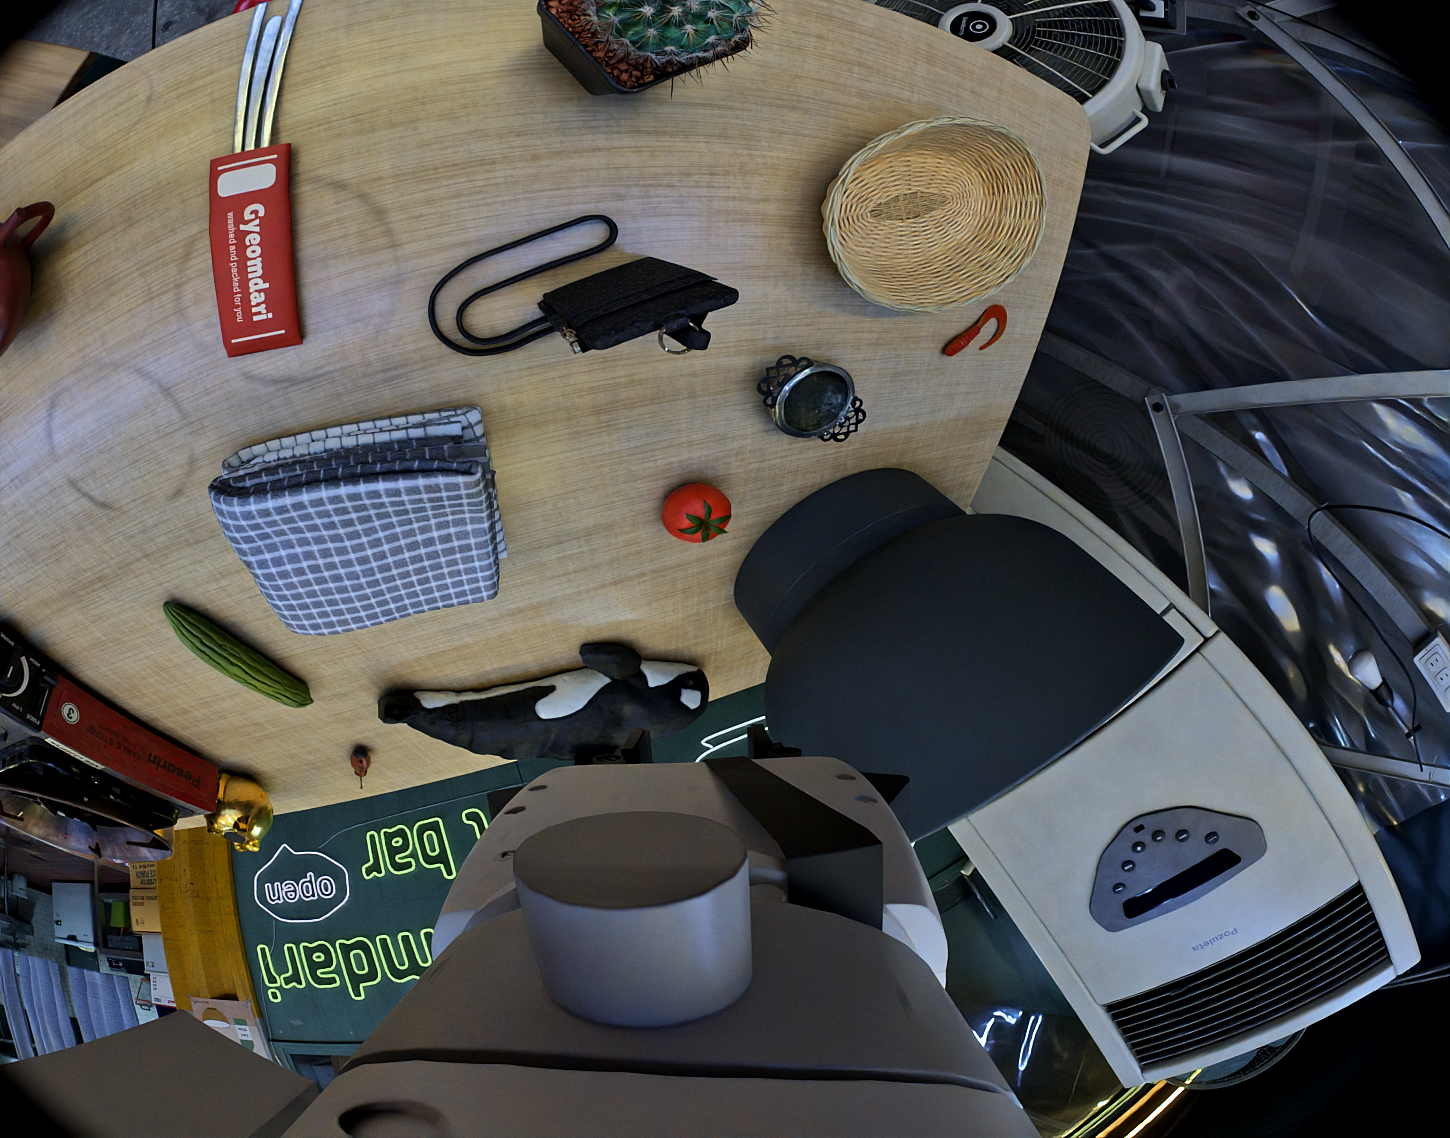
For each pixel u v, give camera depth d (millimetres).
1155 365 1238
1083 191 997
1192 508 690
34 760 170
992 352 438
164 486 220
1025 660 286
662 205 240
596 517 414
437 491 254
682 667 631
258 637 345
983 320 394
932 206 285
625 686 557
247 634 337
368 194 169
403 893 999
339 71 103
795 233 281
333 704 450
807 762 142
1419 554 564
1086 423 1407
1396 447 593
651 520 442
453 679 499
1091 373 817
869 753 329
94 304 117
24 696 171
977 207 293
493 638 476
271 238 154
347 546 260
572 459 361
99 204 78
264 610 331
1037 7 243
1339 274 542
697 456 406
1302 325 813
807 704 385
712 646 657
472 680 514
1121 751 564
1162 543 1270
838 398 392
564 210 223
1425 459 472
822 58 175
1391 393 234
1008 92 204
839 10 142
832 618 390
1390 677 699
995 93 205
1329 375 791
